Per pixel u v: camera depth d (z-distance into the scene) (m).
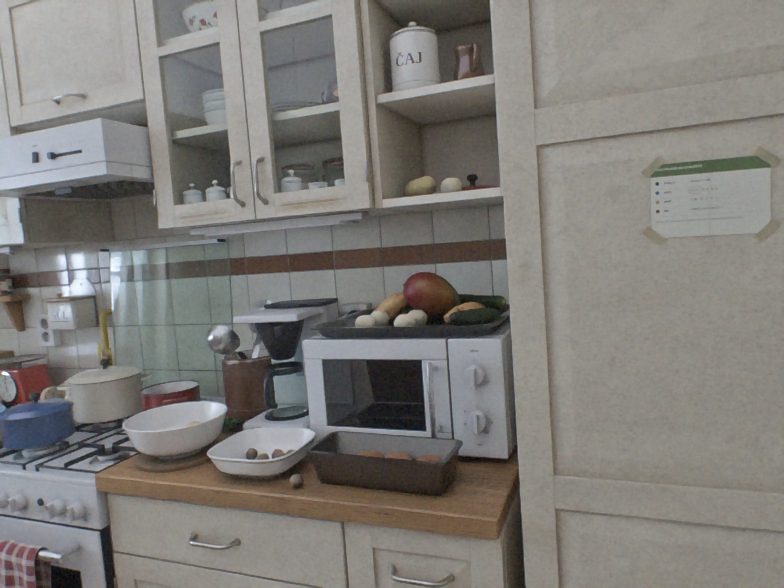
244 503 1.117
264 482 1.149
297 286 1.708
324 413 1.285
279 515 1.120
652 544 0.876
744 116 0.775
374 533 1.046
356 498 1.043
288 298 1.724
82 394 1.654
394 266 1.589
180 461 1.272
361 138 1.239
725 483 0.834
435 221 1.531
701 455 0.838
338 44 1.237
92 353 2.047
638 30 0.812
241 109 1.342
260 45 1.307
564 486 0.915
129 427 1.318
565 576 0.935
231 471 1.156
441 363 1.171
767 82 0.761
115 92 1.476
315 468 1.119
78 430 1.648
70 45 1.517
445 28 1.452
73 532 1.306
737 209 0.789
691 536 0.856
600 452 0.891
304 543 1.105
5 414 1.473
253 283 1.765
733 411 0.817
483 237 1.488
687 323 0.827
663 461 0.858
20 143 1.427
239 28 1.322
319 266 1.674
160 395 1.580
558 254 0.885
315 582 1.105
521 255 0.903
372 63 1.238
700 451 0.838
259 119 1.327
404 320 1.241
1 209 1.681
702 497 0.842
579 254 0.872
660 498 0.864
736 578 0.838
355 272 1.633
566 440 0.910
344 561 1.078
